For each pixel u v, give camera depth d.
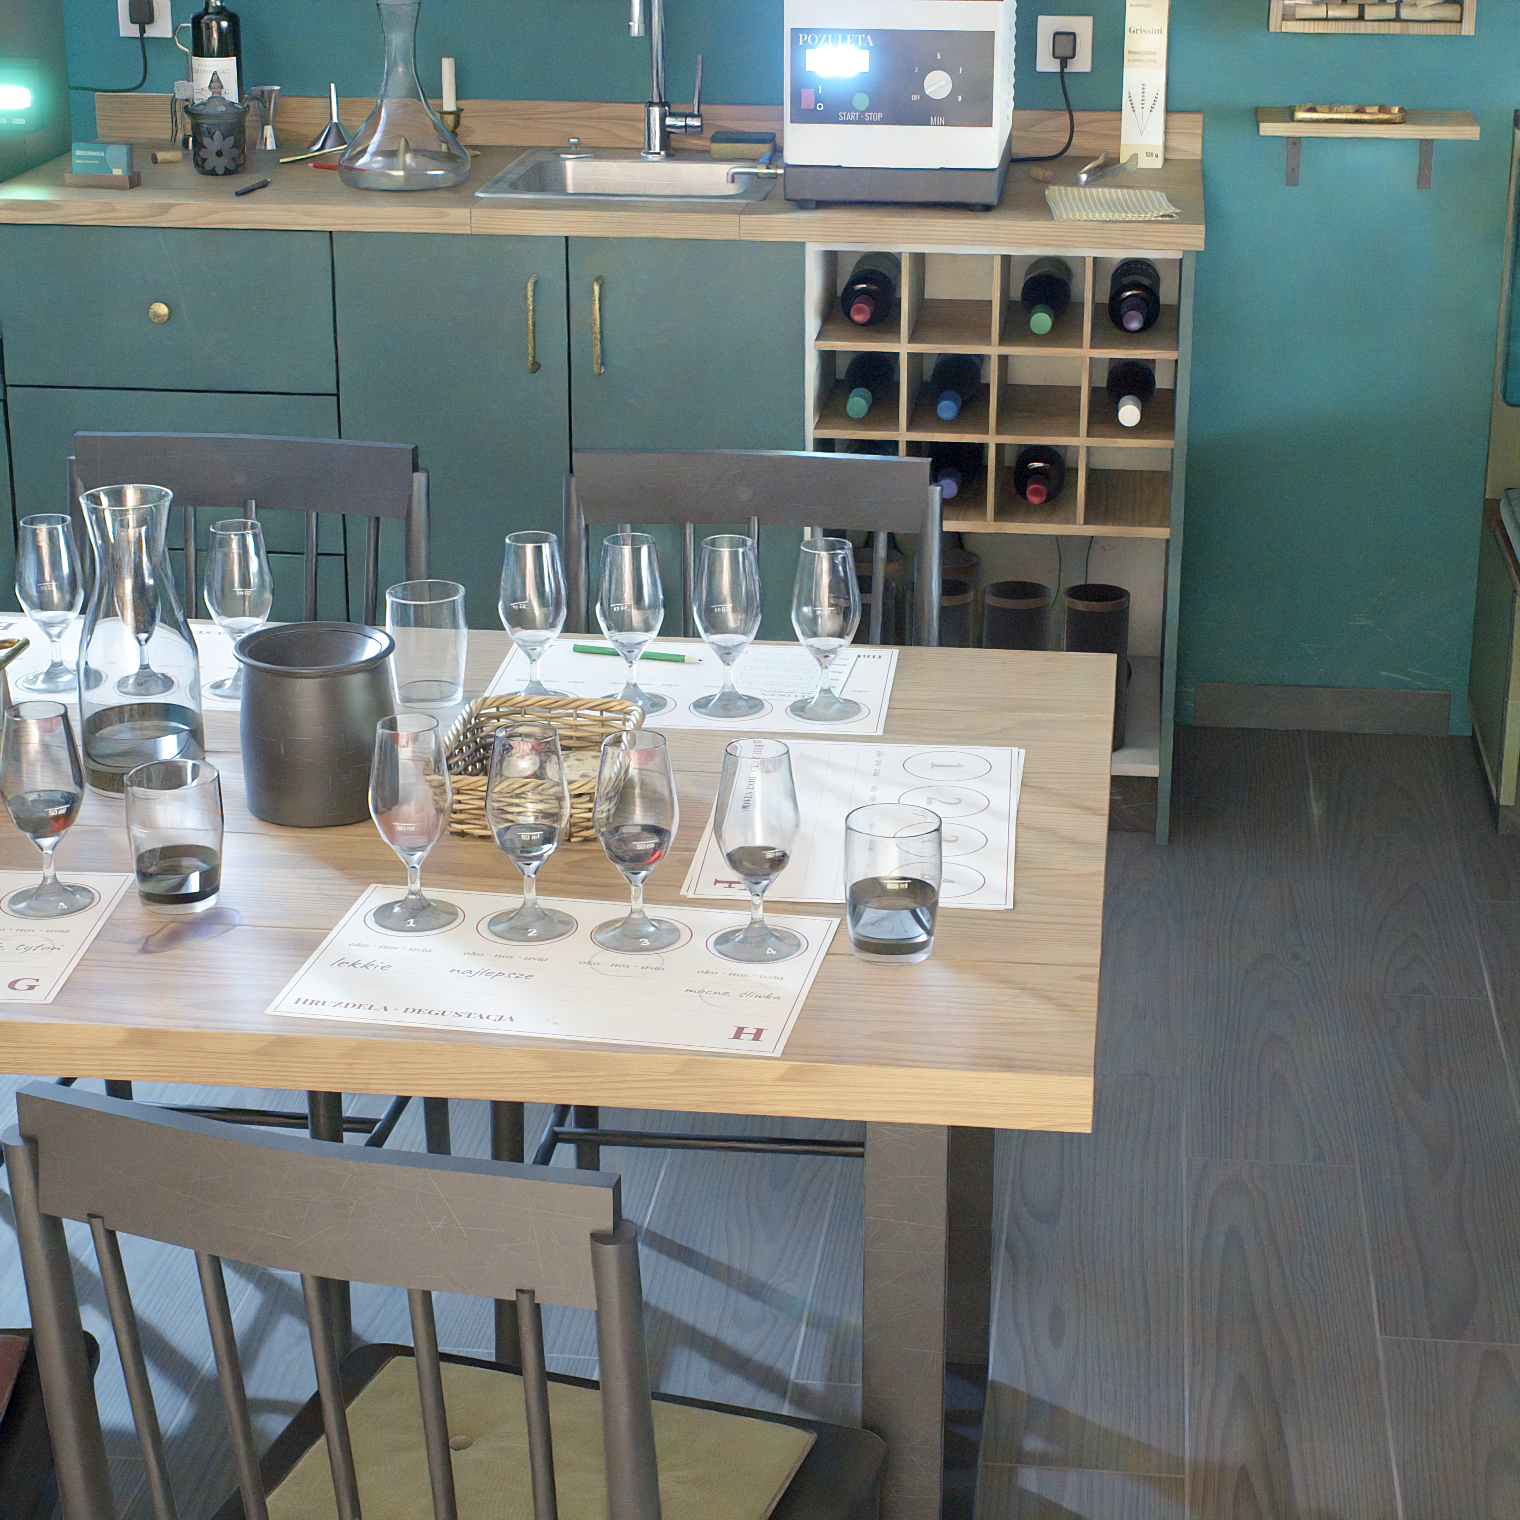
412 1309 1.780
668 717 2.828
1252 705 5.119
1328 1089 3.858
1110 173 4.666
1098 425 4.536
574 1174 1.730
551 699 2.693
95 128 5.042
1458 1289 3.391
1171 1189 3.608
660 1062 2.157
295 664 2.602
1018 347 4.435
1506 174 4.801
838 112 4.349
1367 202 4.840
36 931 2.358
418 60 4.943
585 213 4.396
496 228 4.418
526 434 4.544
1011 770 2.694
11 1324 3.316
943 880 2.455
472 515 4.595
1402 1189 3.609
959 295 4.752
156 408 4.598
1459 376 4.912
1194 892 4.463
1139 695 4.922
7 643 2.668
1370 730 5.109
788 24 4.319
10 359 4.600
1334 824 4.720
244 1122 3.324
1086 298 4.401
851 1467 2.227
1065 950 2.328
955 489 4.541
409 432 4.564
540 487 4.568
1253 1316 3.335
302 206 4.441
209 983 2.269
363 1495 2.149
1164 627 4.678
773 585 4.575
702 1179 3.630
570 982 2.270
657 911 2.397
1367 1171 3.651
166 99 4.998
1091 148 4.849
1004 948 2.331
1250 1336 3.296
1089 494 4.670
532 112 4.934
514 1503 2.139
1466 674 5.070
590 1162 3.518
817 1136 3.735
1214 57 4.795
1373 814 4.760
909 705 2.862
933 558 3.253
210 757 2.726
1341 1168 3.658
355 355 4.535
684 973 2.285
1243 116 4.819
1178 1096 3.839
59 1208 1.842
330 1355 1.824
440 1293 3.380
